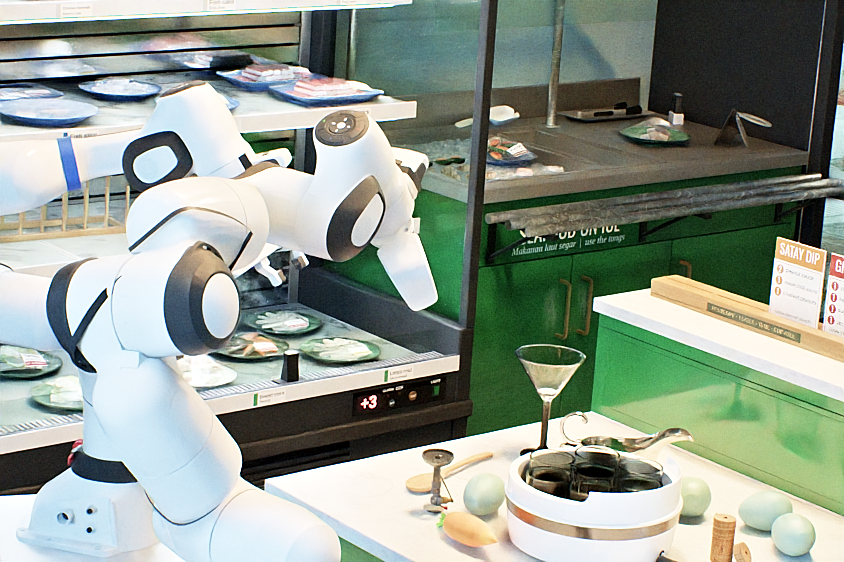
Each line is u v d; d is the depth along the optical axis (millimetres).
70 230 4648
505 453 3343
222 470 2312
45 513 3245
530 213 5036
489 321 5144
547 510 2889
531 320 5233
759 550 3014
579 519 2872
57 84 4845
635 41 6185
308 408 4701
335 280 5296
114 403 2227
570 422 3511
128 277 2233
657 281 3527
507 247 5027
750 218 5654
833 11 5655
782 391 3224
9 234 4639
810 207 5798
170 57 5019
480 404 5193
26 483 4283
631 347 3471
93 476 3216
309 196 2576
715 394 3335
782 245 3340
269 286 5370
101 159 3231
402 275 2695
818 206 5794
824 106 5717
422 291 2712
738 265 5670
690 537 3046
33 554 3200
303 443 4695
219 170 3082
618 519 2871
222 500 2334
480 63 4792
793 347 3302
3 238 4560
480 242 4906
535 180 5138
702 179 5498
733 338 3329
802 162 5701
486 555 2933
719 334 3346
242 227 2350
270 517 2373
